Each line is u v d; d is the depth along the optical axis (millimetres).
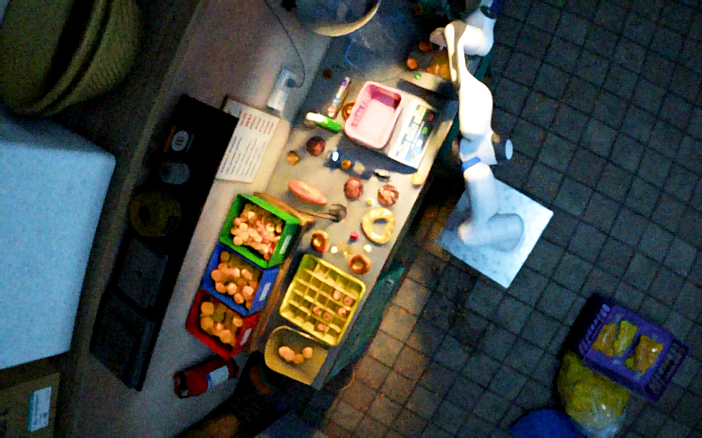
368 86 1802
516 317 2544
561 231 2441
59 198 710
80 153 719
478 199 1498
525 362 2524
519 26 2478
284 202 2154
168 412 2334
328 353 2091
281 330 2112
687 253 2151
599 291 2361
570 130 2401
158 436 2346
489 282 2600
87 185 760
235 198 1954
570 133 2402
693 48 2078
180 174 1316
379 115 1861
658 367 2005
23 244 671
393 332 2820
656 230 2225
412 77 1837
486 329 2609
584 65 2347
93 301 849
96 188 784
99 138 825
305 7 1536
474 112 1395
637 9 2190
